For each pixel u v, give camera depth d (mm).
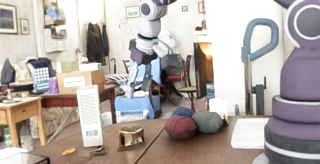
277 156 367
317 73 338
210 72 2221
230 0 1360
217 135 735
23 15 4422
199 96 2125
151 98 3727
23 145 1851
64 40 5216
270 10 1323
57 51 4990
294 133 347
